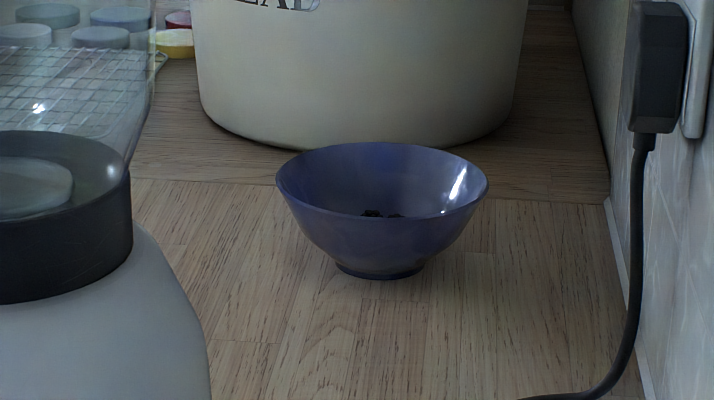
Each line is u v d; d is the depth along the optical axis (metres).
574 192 0.982
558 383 0.713
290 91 1.020
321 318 0.780
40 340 0.457
